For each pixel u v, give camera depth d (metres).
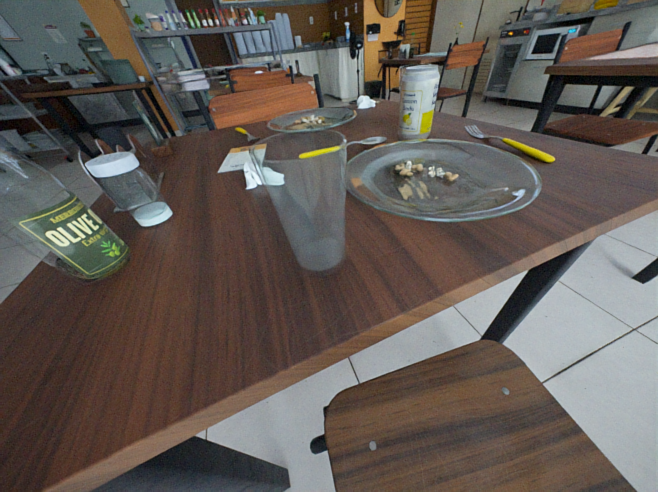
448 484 0.309
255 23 3.311
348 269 0.217
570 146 0.382
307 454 0.681
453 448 0.334
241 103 0.786
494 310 0.971
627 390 0.739
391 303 0.185
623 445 0.651
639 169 0.307
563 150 0.373
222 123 0.786
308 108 0.884
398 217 0.274
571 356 0.819
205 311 0.196
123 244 0.245
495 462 0.321
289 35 5.255
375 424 0.361
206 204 0.342
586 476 0.308
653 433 0.666
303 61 5.330
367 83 4.684
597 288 1.012
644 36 2.199
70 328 0.196
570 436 0.336
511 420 0.352
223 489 0.379
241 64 3.306
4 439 0.142
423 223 0.261
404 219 0.270
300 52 5.174
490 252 0.218
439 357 0.427
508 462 0.320
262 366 0.157
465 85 4.472
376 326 0.172
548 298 0.993
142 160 0.386
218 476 0.335
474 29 4.022
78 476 0.128
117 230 0.308
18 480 0.128
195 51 5.795
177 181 0.419
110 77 2.895
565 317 0.925
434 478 0.314
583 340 0.856
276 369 0.155
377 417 0.367
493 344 0.436
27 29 4.140
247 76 1.526
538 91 2.995
